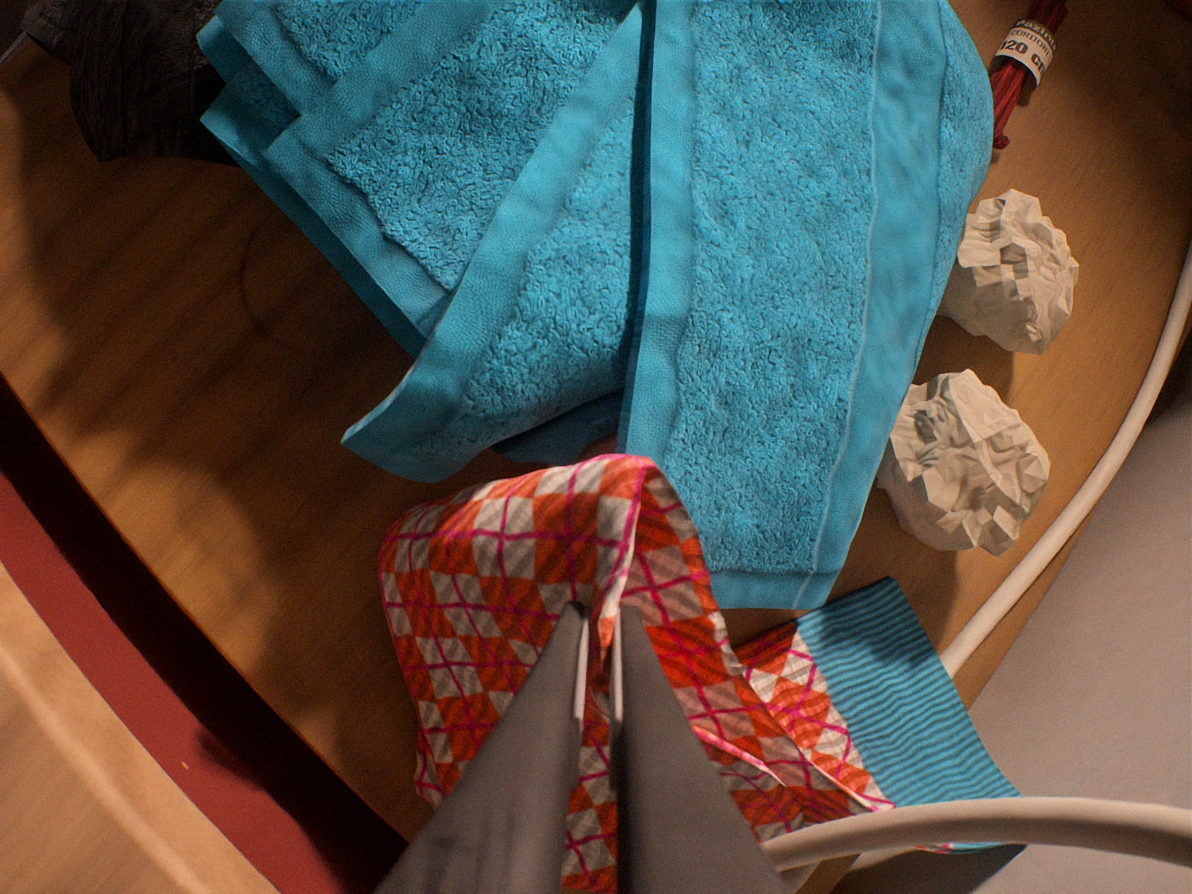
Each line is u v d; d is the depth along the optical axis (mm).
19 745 125
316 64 140
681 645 137
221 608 182
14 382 191
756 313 148
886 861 196
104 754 134
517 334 133
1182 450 213
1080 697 177
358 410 196
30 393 191
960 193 173
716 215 145
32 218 203
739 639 189
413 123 148
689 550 128
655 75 146
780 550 165
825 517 166
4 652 131
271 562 186
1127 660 171
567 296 136
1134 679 163
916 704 178
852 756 176
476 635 152
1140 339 218
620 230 143
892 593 190
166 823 132
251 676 179
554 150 142
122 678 177
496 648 151
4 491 196
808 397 158
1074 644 197
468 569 143
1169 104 245
